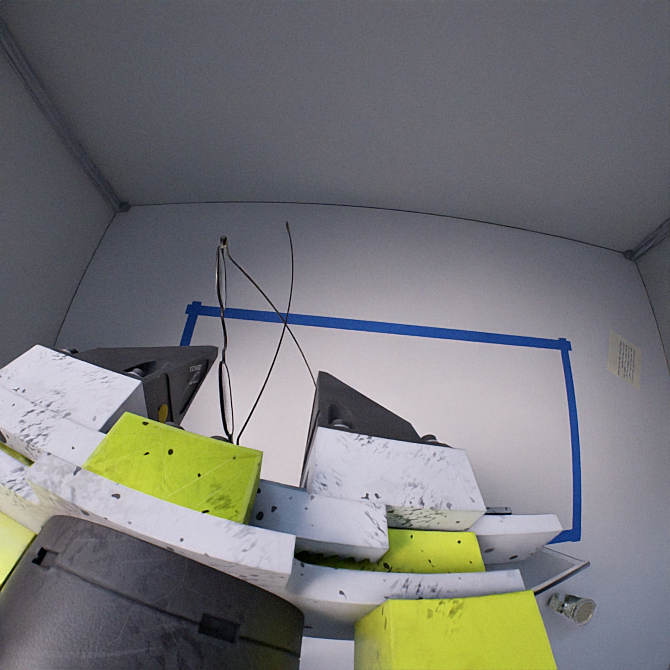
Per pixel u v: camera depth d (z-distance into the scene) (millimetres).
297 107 387
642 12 147
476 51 272
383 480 63
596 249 528
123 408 65
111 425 60
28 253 385
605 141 323
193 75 336
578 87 269
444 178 475
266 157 478
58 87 315
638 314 462
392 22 260
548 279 496
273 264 517
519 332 455
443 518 59
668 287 421
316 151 460
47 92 318
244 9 254
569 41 220
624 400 395
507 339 451
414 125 392
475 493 63
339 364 443
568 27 206
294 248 530
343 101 372
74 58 278
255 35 287
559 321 461
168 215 581
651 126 267
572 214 476
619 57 209
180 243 546
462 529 62
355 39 286
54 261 447
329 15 261
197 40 288
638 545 291
